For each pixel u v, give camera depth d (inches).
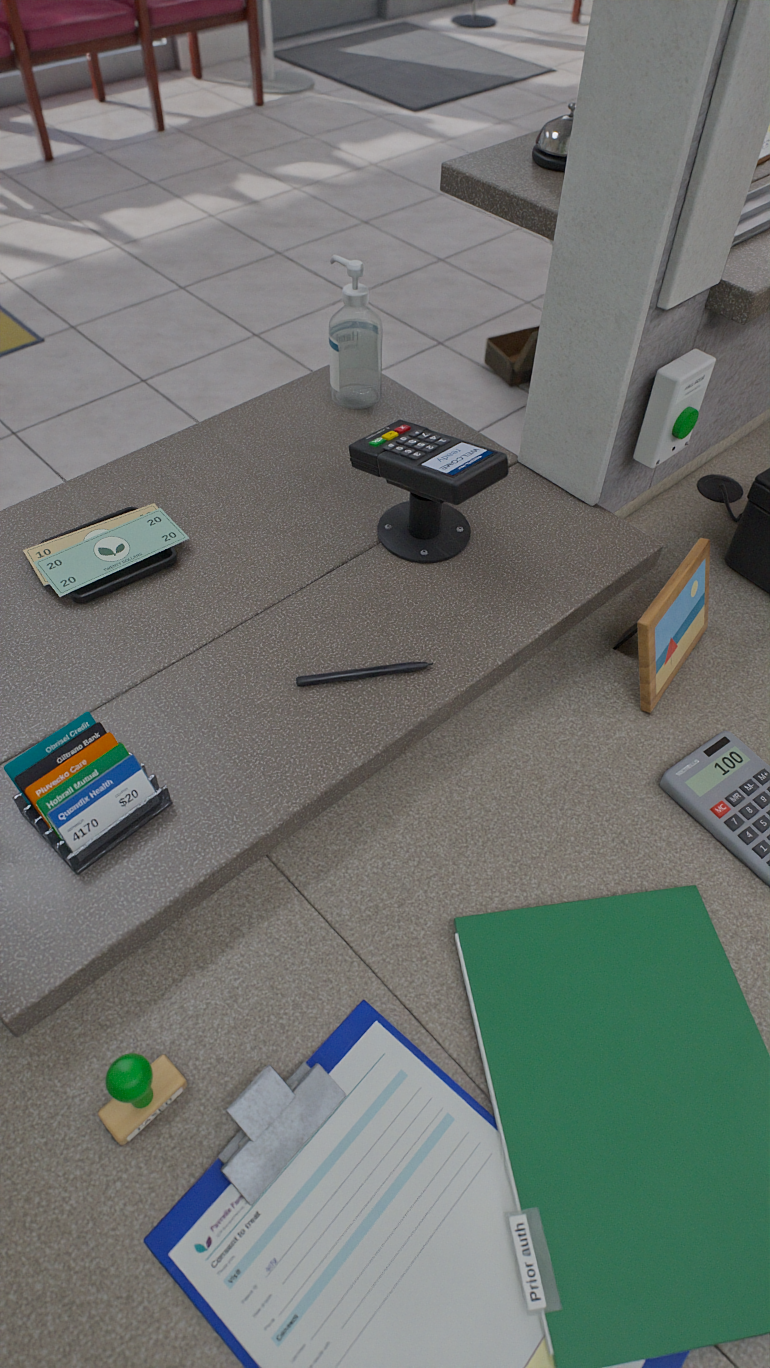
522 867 32.06
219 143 156.54
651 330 36.02
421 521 39.10
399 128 163.38
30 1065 27.26
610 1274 23.55
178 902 28.64
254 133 160.11
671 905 30.75
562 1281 23.41
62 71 169.26
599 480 40.76
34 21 138.63
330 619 36.73
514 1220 24.25
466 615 37.05
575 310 36.82
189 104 169.38
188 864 29.23
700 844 32.84
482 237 133.79
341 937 30.27
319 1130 26.06
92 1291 23.57
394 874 31.77
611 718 36.64
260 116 165.93
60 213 136.11
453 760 35.09
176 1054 27.56
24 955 27.10
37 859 29.23
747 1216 24.55
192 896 29.05
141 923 27.90
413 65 187.53
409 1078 27.06
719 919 30.91
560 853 32.47
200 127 161.49
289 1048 27.75
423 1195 25.02
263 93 168.25
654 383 37.53
